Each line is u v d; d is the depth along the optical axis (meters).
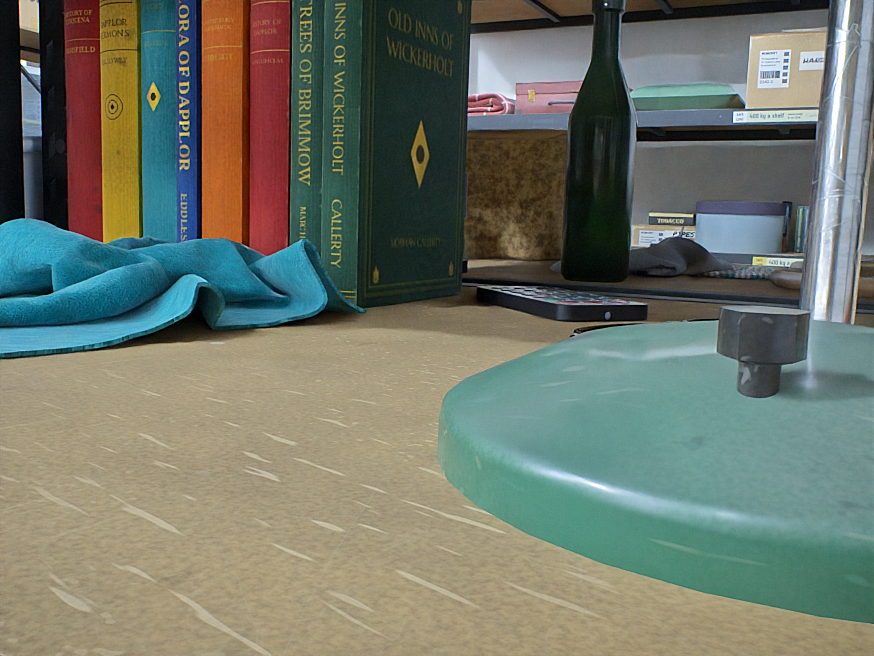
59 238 0.389
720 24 3.586
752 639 0.112
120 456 0.185
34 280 0.396
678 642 0.110
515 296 0.504
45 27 0.949
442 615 0.116
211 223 0.521
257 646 0.106
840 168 0.209
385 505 0.159
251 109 0.508
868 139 0.209
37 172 1.023
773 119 2.962
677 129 3.592
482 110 3.492
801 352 0.143
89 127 0.568
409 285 0.535
